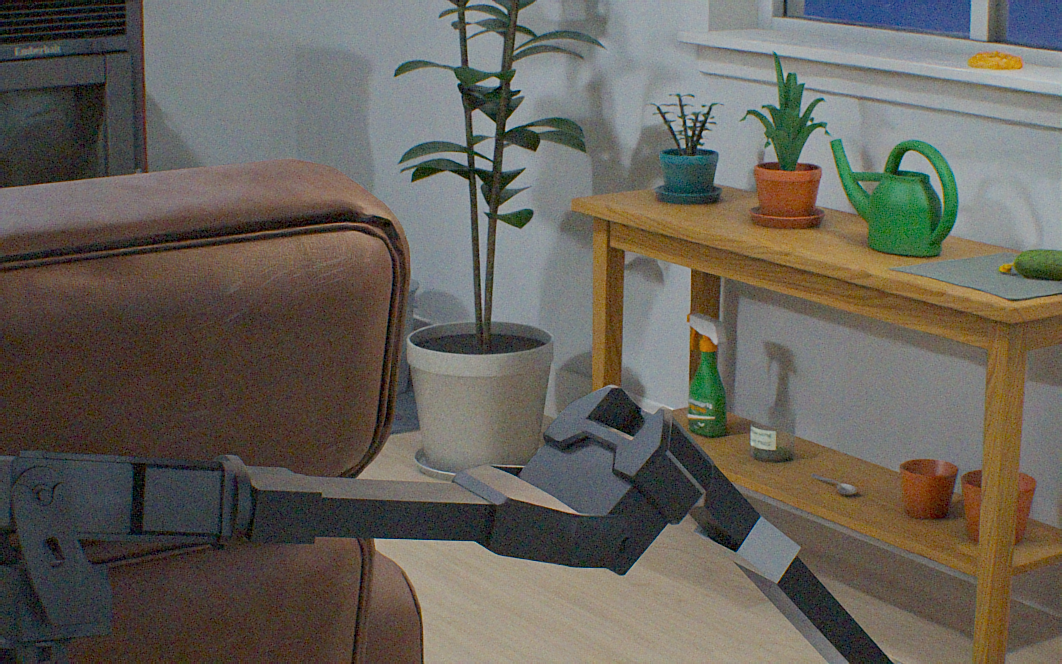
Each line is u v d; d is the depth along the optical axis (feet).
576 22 14.349
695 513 3.716
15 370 5.063
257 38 17.660
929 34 12.179
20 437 5.180
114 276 5.194
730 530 3.652
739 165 13.098
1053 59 11.308
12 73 14.177
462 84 13.435
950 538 10.793
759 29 13.318
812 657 10.720
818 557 12.241
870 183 12.114
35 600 2.993
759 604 11.483
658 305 14.019
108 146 14.732
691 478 3.471
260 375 5.498
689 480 3.463
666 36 13.531
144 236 5.272
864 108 12.063
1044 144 10.924
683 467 3.462
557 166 14.788
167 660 5.706
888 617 11.273
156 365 5.306
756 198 12.663
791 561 3.735
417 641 6.491
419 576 11.916
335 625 6.061
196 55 17.363
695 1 13.227
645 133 13.870
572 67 14.465
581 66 14.373
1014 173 11.139
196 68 17.389
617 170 14.193
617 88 14.061
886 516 11.157
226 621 5.784
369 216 5.666
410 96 16.357
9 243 5.071
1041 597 11.332
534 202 15.097
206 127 17.560
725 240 11.458
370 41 16.769
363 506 3.265
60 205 5.281
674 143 13.623
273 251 5.459
